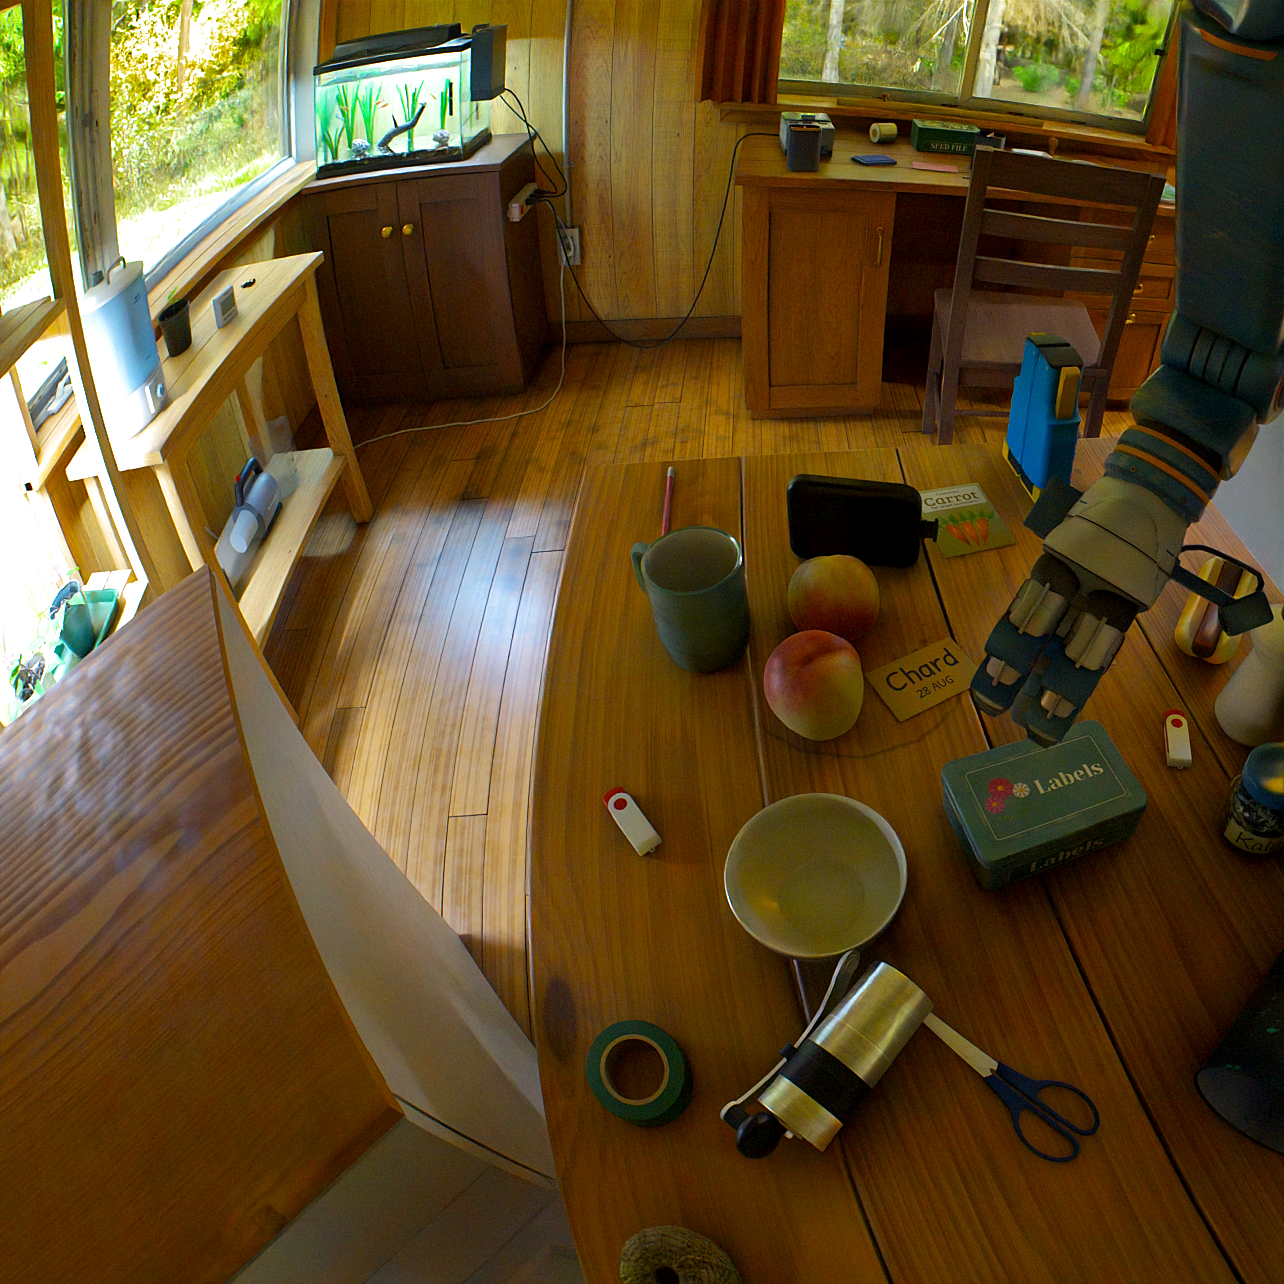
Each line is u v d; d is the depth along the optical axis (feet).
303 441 3.940
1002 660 1.140
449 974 1.712
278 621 2.880
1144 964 1.586
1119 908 1.688
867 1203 0.987
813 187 5.515
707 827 1.490
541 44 4.892
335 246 3.801
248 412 2.806
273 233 3.114
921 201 7.744
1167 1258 1.056
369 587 3.549
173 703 0.692
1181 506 1.296
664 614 1.669
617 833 1.378
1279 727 2.169
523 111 4.819
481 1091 1.116
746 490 2.447
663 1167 0.875
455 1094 0.922
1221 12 0.765
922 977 1.405
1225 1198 1.184
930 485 2.788
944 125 6.984
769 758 1.698
